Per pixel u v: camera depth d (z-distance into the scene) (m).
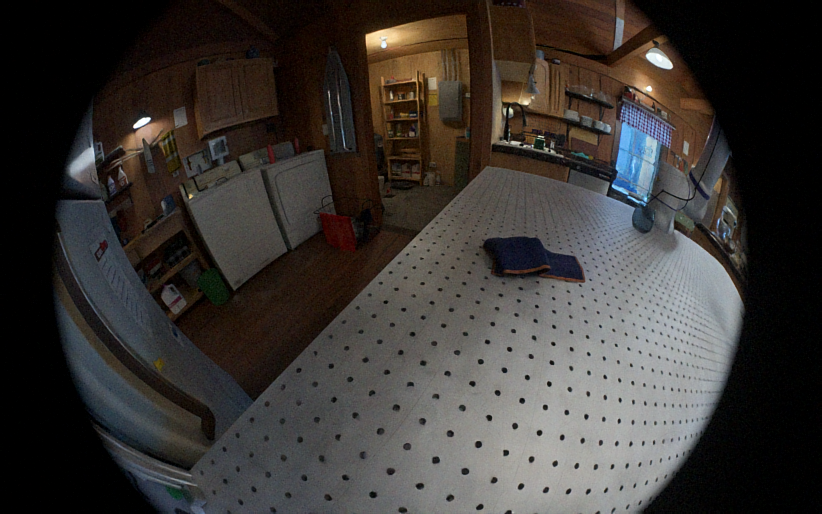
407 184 3.491
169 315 1.095
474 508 0.068
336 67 1.277
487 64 0.882
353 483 0.092
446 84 2.343
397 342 0.200
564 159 1.051
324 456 0.109
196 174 1.340
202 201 1.048
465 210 0.454
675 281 0.181
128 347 0.077
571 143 1.922
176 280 1.372
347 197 2.182
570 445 0.087
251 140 1.773
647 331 0.139
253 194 1.436
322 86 1.508
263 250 1.676
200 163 1.334
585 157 1.692
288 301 1.410
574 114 1.602
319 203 2.090
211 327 1.167
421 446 0.118
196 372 0.365
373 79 2.843
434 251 0.327
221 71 0.891
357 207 2.230
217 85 0.948
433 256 0.316
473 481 0.088
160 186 1.001
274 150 1.896
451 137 2.942
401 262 0.308
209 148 1.295
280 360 1.014
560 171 1.132
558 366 0.152
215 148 1.451
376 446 0.119
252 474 0.080
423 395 0.154
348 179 2.061
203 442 0.133
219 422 0.242
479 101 1.067
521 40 0.717
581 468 0.064
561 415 0.113
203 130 1.075
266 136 1.922
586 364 0.144
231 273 1.418
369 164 1.827
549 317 0.202
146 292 0.354
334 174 2.117
